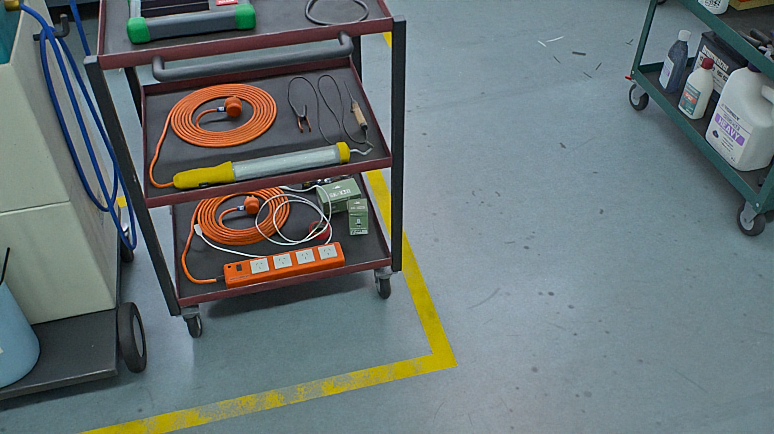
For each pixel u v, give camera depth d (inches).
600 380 69.06
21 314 61.93
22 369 62.58
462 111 101.49
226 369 70.17
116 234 75.51
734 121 81.90
